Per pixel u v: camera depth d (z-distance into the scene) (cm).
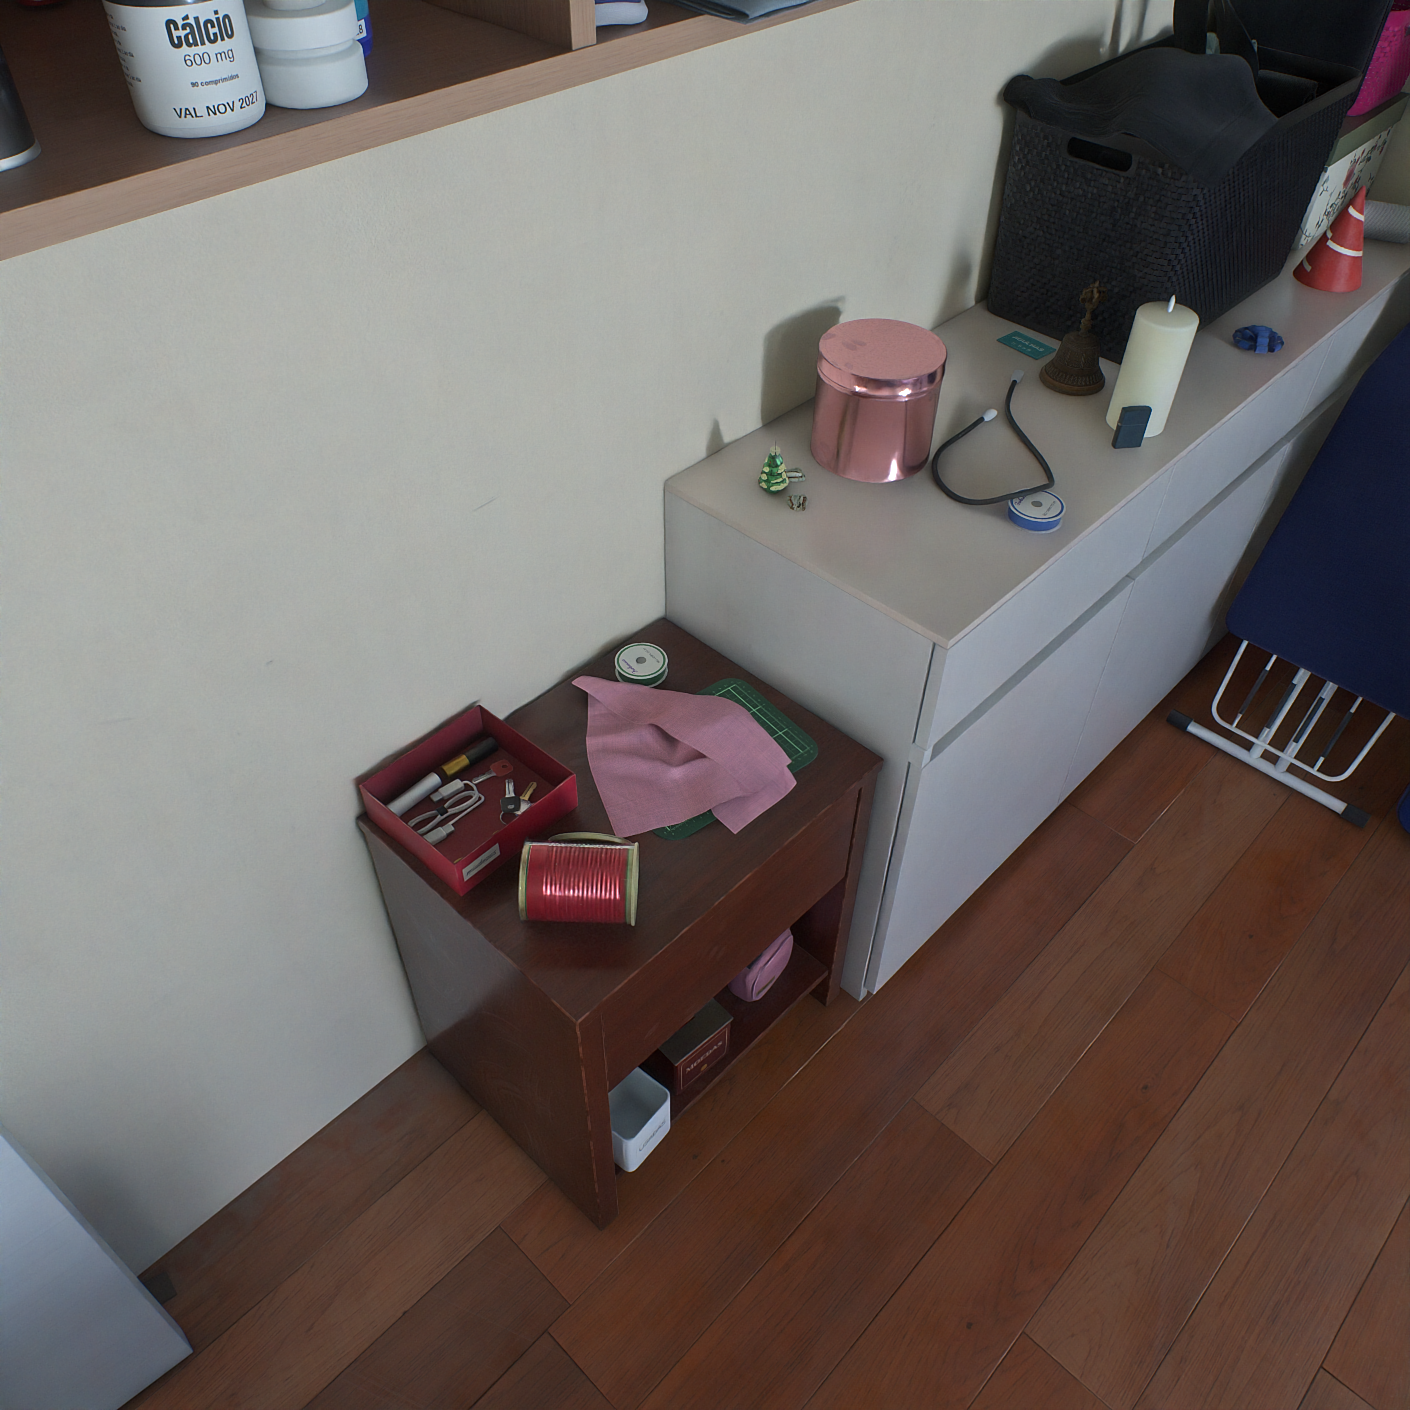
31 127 55.7
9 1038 114.0
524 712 146.4
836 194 142.7
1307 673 204.9
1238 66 150.1
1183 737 217.9
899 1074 169.0
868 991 178.7
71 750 103.0
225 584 106.1
